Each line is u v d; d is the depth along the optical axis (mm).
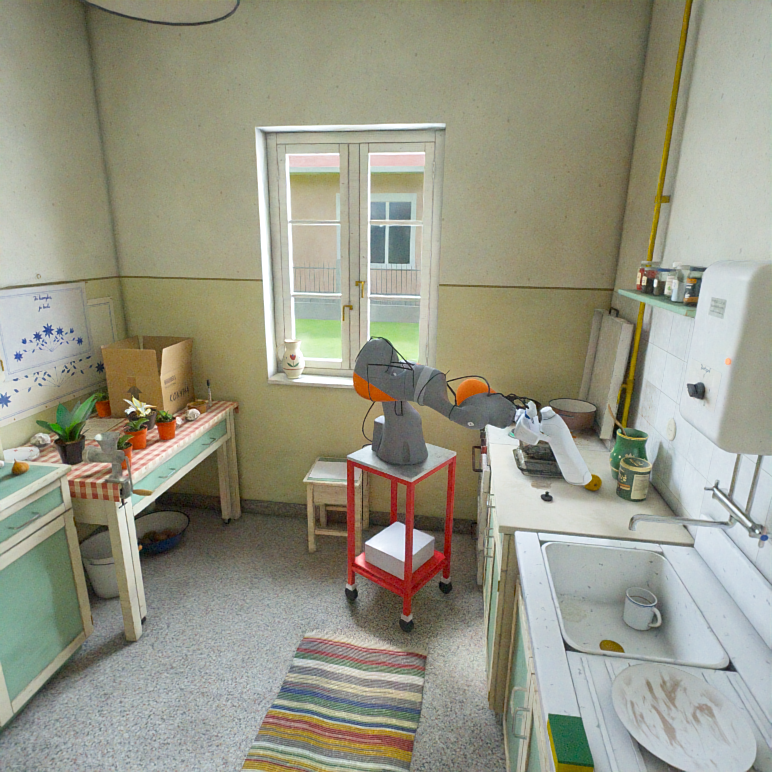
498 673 1788
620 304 2455
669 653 1358
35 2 2328
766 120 1322
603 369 2461
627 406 2166
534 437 1631
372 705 1945
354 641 2251
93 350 2806
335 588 2603
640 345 2148
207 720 1880
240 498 3291
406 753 1761
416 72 2467
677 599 1364
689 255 1735
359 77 2512
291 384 2982
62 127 2521
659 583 1480
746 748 899
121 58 2662
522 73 2399
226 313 2959
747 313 994
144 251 2933
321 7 2454
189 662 2136
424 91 2484
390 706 1941
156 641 2244
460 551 2930
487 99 2451
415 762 1739
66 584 2021
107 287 2901
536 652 1128
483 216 2598
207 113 2670
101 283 2851
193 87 2646
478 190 2568
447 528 2472
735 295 1030
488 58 2404
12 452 2247
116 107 2735
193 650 2198
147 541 2894
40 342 2447
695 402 1178
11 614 1773
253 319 2943
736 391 1030
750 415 1027
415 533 2528
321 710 1922
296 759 1739
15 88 2252
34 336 2412
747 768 862
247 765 1713
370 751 1770
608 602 1547
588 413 2386
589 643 1388
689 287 1440
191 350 2961
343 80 2526
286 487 3216
